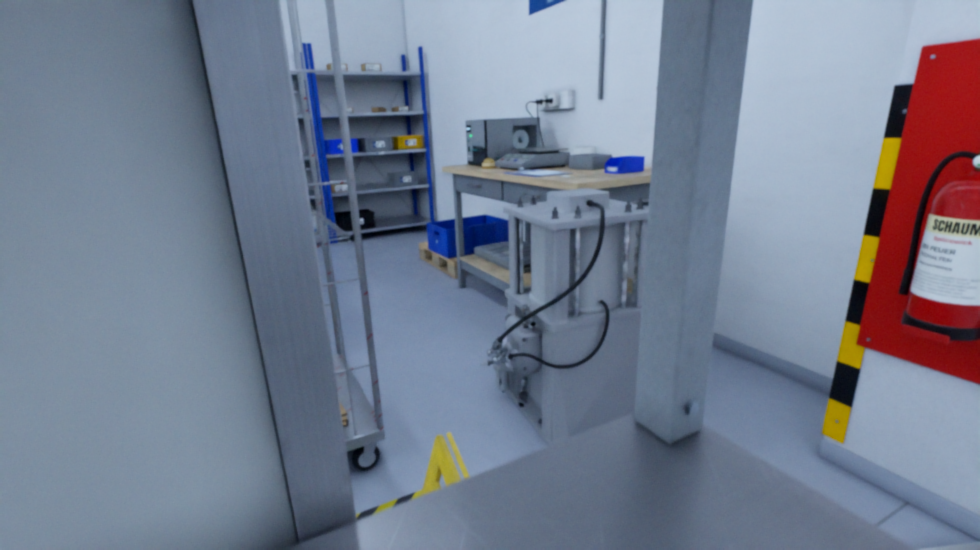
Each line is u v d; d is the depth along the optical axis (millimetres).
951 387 1308
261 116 251
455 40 4484
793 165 1996
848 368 1528
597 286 1695
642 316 384
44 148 231
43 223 237
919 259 1197
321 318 293
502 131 3133
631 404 1855
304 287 284
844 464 1592
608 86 2852
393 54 5546
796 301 2083
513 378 2088
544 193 2398
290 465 308
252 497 323
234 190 254
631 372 1809
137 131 245
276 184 262
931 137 1242
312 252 281
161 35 240
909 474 1433
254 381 304
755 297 2250
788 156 2008
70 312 252
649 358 385
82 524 280
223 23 234
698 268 343
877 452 1500
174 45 243
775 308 2173
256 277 270
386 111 5474
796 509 315
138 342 269
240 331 293
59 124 231
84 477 274
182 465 297
